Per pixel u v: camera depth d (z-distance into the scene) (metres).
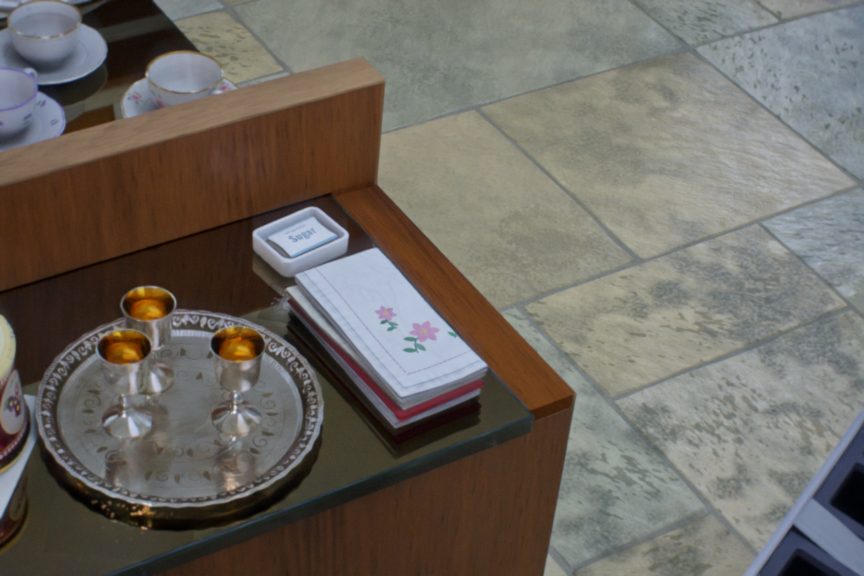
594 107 3.144
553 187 2.950
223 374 1.675
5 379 1.616
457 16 3.344
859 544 1.045
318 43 3.230
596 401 2.558
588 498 2.409
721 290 2.777
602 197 2.940
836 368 2.657
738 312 2.739
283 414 1.743
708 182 2.999
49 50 2.132
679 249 2.852
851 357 2.680
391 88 3.136
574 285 2.760
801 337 2.706
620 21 3.382
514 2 3.402
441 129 3.052
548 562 2.313
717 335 2.693
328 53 3.207
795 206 2.969
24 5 2.173
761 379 2.624
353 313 1.806
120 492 1.627
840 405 2.594
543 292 2.739
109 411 1.717
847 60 3.348
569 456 2.468
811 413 2.575
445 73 3.188
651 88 3.208
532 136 3.058
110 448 1.687
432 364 1.764
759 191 2.991
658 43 3.332
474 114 3.096
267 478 1.657
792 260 2.852
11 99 2.075
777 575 1.014
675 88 3.215
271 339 1.806
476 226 2.851
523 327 2.670
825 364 2.662
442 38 3.279
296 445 1.699
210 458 1.688
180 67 2.123
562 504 2.396
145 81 2.142
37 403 1.705
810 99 3.229
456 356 1.776
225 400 1.751
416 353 1.773
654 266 2.810
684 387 2.596
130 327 1.707
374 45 3.241
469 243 2.815
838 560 1.032
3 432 1.631
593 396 2.566
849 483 1.176
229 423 1.717
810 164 3.067
